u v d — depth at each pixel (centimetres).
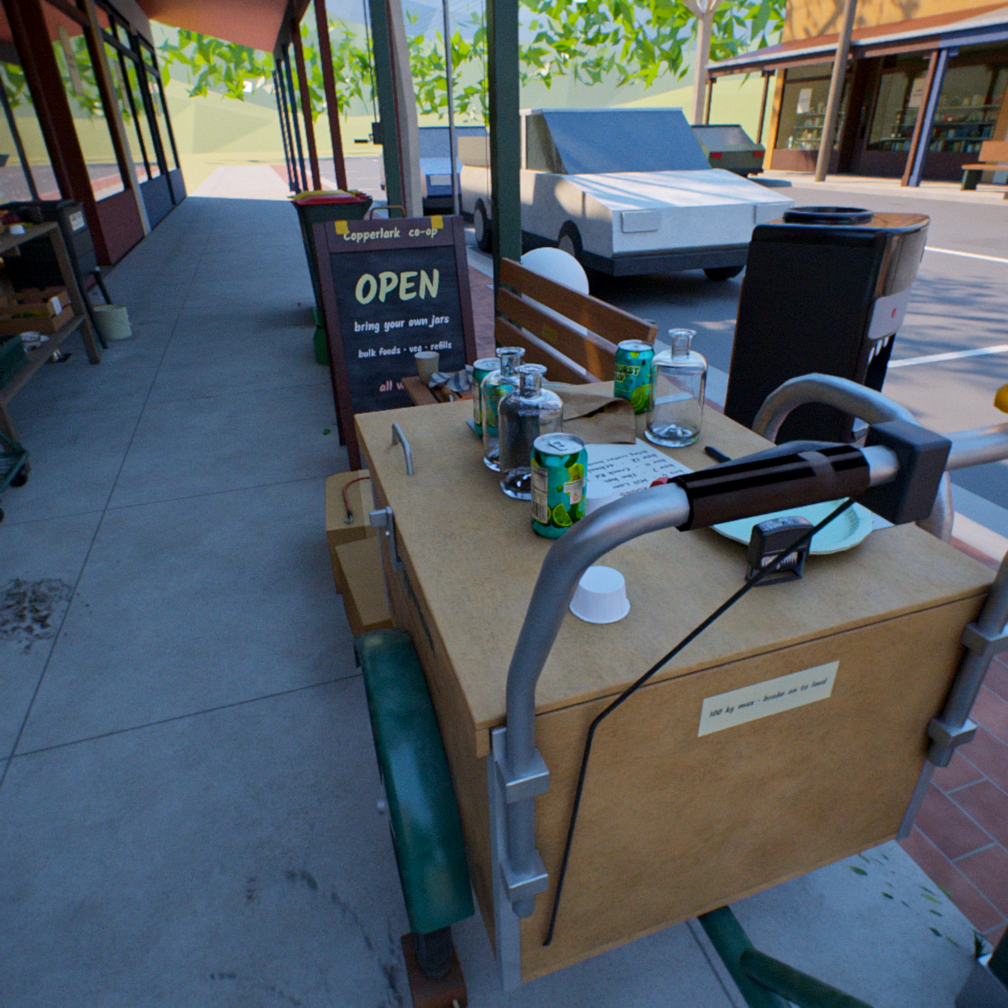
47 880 124.9
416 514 88.4
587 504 84.9
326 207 451.0
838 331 149.2
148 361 419.0
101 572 214.2
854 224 143.7
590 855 71.1
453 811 86.2
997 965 96.9
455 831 85.7
